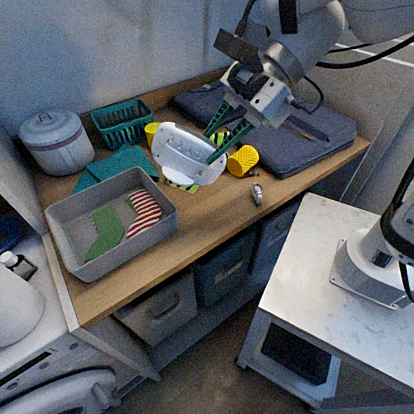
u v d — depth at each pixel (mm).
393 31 274
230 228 577
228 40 303
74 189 665
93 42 726
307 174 686
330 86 796
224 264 982
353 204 1198
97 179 690
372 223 630
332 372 924
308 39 323
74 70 741
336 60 745
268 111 341
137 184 665
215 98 887
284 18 302
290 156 676
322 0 269
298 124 769
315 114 781
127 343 792
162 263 524
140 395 1076
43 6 621
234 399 1054
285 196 636
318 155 689
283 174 663
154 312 874
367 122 752
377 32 280
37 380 551
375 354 443
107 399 651
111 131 741
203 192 657
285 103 344
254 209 611
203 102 877
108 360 714
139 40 793
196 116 839
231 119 873
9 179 511
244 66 350
